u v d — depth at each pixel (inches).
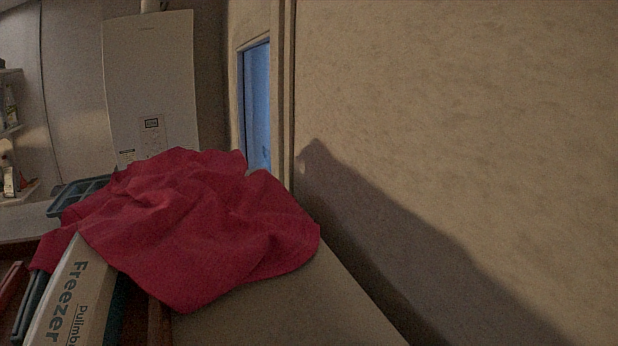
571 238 3.40
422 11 6.12
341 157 11.88
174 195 8.93
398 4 6.87
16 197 35.44
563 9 2.71
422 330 7.87
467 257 6.10
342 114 11.24
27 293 4.66
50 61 37.23
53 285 4.40
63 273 4.85
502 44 4.29
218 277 7.22
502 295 5.00
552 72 3.40
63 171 47.57
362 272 11.44
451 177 6.43
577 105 3.06
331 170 12.98
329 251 9.84
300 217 11.29
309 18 12.60
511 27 3.95
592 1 2.07
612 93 2.31
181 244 7.56
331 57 11.27
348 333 6.42
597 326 2.50
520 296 4.51
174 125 45.16
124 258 6.27
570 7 2.56
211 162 13.28
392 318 9.54
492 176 5.23
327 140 12.92
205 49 53.89
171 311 6.63
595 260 2.84
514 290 4.68
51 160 45.05
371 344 6.04
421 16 6.21
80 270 5.16
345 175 11.78
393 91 8.04
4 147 36.38
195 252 7.29
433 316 7.36
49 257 6.40
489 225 5.41
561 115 3.43
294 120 16.77
